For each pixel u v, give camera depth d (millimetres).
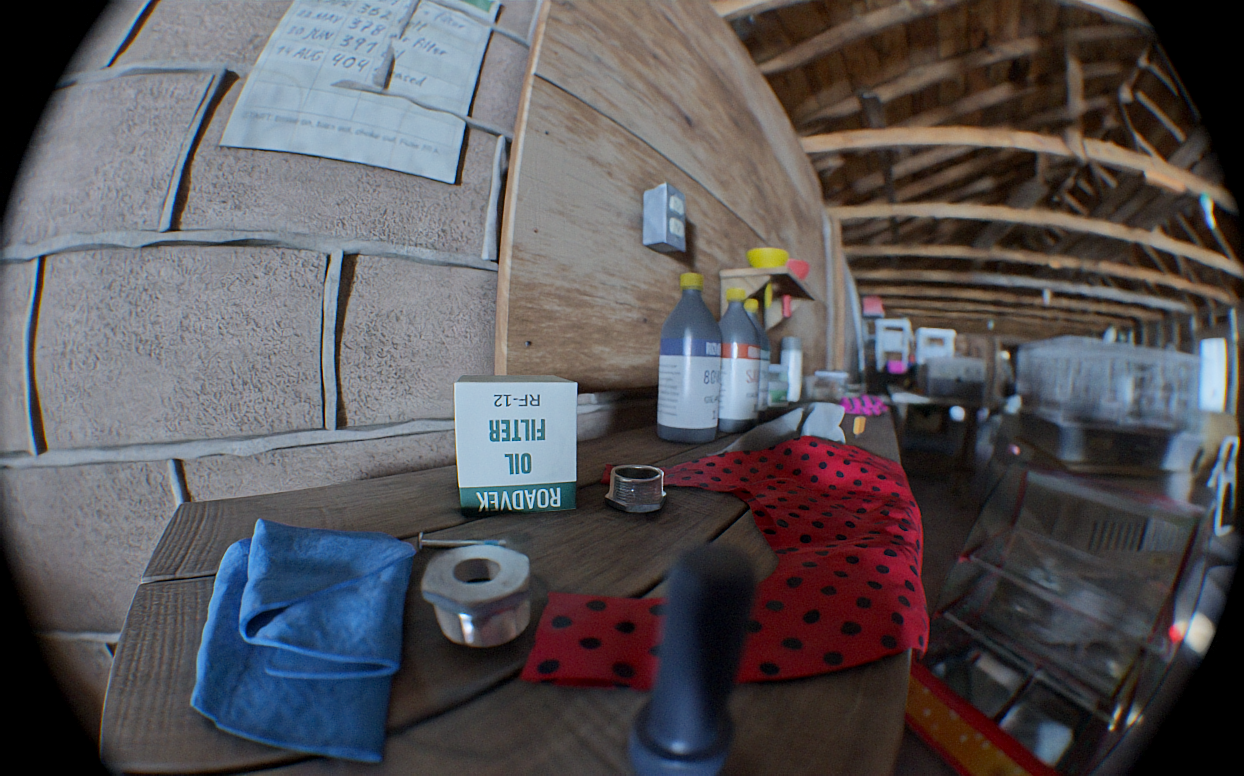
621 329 575
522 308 429
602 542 214
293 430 273
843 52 1228
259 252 226
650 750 61
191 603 66
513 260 412
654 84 594
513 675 105
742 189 949
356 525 193
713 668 57
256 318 235
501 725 78
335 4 180
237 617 72
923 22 847
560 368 485
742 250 950
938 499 2037
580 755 70
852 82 1455
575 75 440
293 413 274
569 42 418
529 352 444
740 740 74
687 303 490
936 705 451
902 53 1130
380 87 275
